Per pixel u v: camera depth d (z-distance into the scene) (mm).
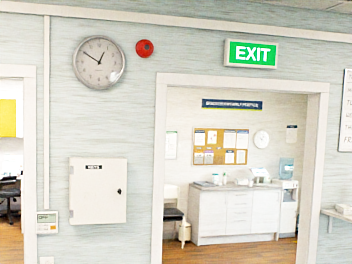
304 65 2507
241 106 6703
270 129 6902
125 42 2204
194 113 6511
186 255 5856
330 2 2344
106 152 2249
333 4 2381
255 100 6765
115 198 2209
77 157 2188
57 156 2182
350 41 2544
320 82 2538
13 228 6998
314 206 2636
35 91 2102
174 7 2252
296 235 7027
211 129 6605
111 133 2244
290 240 6720
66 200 2223
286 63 2473
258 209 6497
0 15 2025
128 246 2348
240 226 6449
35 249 2198
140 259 2377
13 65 2059
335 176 2666
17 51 2067
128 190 2308
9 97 7781
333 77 2572
